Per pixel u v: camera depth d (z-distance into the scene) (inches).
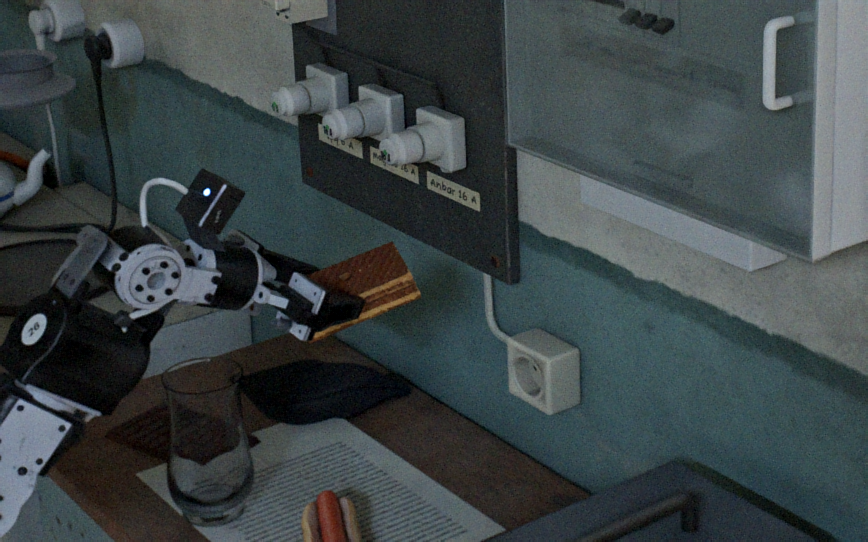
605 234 56.78
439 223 64.09
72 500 64.11
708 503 49.45
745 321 51.93
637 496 49.94
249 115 76.42
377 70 64.52
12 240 85.56
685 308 54.14
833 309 48.74
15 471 48.50
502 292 62.53
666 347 55.32
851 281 47.94
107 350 49.86
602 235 56.92
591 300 58.15
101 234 49.99
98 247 49.73
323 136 70.05
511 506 59.36
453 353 66.19
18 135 101.82
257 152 76.50
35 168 87.32
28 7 96.25
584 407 59.73
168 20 81.41
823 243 44.09
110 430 65.04
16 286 78.31
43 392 49.06
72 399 49.62
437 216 64.11
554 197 58.72
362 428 65.22
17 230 86.25
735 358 52.64
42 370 48.74
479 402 65.34
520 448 63.62
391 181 66.35
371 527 58.24
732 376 52.93
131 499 60.54
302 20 66.91
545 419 61.88
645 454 57.38
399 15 63.49
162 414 66.20
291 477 61.70
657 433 56.61
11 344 49.69
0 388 49.08
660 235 54.44
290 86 67.03
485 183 61.03
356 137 67.89
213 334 79.21
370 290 55.11
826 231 44.06
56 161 92.77
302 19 66.90
